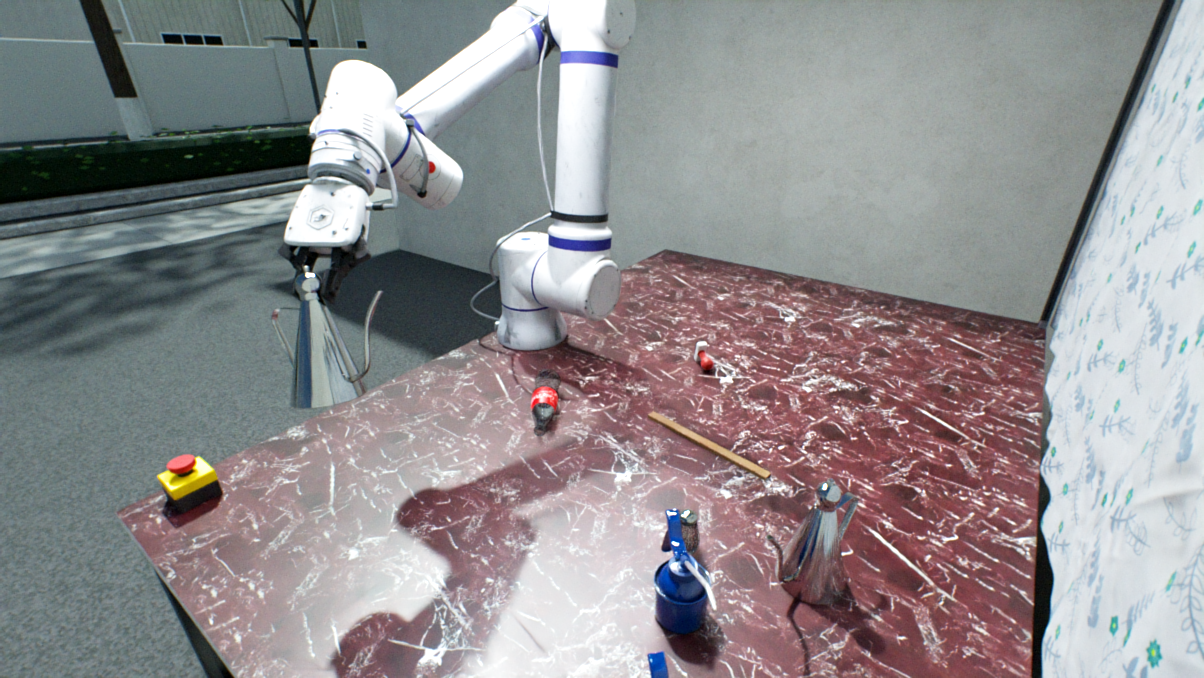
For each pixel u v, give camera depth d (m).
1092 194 1.456
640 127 2.997
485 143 3.740
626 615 0.781
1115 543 0.589
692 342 1.552
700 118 2.777
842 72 2.331
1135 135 1.255
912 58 2.170
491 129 3.661
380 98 0.846
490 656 0.728
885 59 2.224
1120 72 1.854
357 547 0.898
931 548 0.881
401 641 0.749
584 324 1.669
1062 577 0.774
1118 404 0.746
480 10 3.367
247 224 5.679
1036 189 2.085
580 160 1.261
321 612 0.790
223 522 0.951
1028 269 2.185
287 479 1.050
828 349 1.503
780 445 1.127
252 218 5.911
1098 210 1.451
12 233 5.284
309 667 0.718
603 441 1.149
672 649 0.734
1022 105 2.025
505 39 1.179
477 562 0.869
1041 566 1.641
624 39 1.205
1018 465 1.060
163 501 1.000
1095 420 0.807
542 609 0.792
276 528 0.937
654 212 3.134
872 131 2.341
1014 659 0.718
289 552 0.890
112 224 5.743
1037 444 1.118
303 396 0.735
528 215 3.735
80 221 5.635
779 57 2.457
